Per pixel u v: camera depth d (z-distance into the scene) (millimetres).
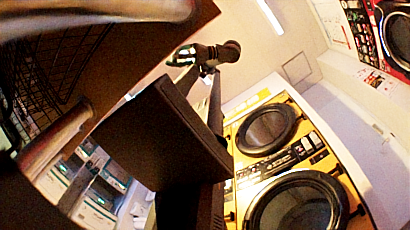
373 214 253
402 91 629
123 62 467
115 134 347
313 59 2207
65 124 410
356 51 1366
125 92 508
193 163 354
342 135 1312
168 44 435
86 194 1605
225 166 358
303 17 1985
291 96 1622
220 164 348
